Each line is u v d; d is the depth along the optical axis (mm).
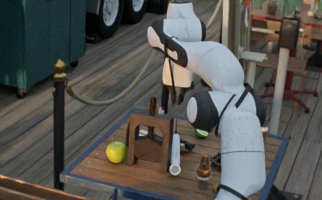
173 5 1971
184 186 2124
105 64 5653
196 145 2436
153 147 2193
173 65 2074
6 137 4102
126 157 2304
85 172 2177
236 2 3620
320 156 4111
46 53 4845
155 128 2570
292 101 5043
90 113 4566
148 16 7454
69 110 4596
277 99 3221
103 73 5417
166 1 7889
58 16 4913
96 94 4935
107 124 4401
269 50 5797
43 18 4697
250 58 3748
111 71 5479
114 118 4507
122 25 6994
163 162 2198
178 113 4663
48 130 4245
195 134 2533
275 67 4345
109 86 5122
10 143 4022
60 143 2659
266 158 2362
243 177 1496
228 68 1630
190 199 2045
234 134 1525
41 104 4674
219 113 1584
